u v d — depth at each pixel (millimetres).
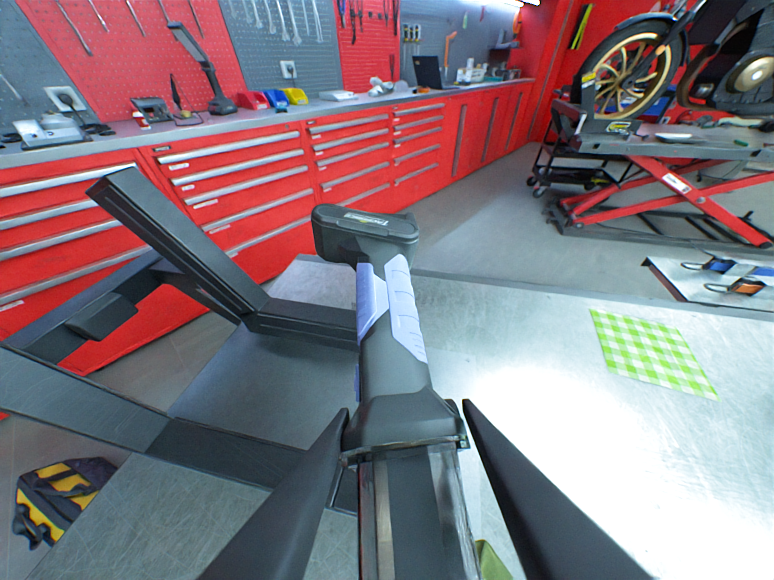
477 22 2709
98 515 340
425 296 648
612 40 1526
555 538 60
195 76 1325
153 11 1134
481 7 2648
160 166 1069
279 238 1644
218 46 1338
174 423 340
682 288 668
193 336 1422
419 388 129
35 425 1080
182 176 1134
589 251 2026
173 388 1199
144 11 1130
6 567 779
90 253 1032
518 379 481
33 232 902
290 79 1654
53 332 358
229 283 449
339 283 687
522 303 629
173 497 354
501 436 97
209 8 1254
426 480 104
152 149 1028
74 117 1108
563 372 491
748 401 449
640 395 458
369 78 2070
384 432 107
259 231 1522
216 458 311
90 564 307
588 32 3518
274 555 62
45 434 1054
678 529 328
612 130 1777
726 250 2006
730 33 1418
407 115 1986
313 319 475
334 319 474
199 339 1407
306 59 1670
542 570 55
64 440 1037
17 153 806
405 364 135
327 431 111
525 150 4197
